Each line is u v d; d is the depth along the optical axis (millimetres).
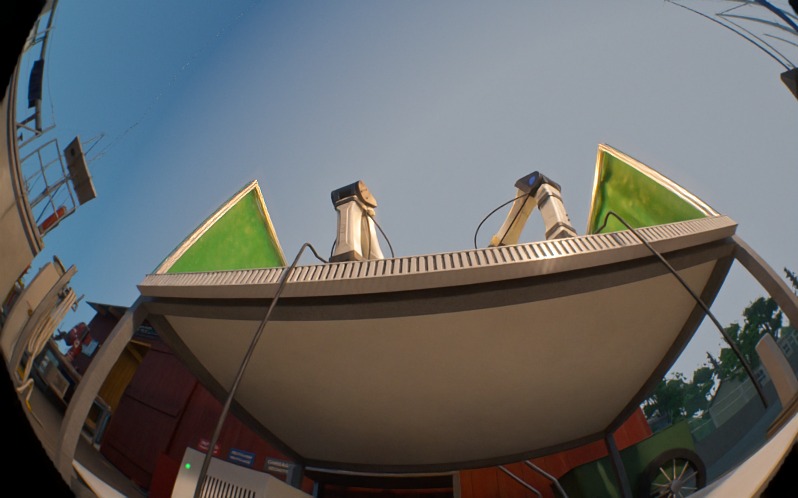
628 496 598
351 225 705
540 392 644
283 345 533
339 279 409
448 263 415
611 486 857
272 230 1173
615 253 392
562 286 408
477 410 676
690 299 503
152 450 1491
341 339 515
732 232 377
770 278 266
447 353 536
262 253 1128
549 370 589
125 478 938
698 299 230
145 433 1637
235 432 1962
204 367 613
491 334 510
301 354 546
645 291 474
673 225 413
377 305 421
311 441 842
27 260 723
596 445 1583
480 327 499
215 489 297
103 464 744
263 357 561
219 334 530
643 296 481
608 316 503
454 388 608
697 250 392
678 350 563
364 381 592
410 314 430
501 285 418
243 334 523
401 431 748
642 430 1530
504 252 421
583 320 503
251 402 699
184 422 1945
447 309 425
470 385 603
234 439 1894
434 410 668
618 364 610
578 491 927
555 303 475
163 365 2527
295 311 431
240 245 973
